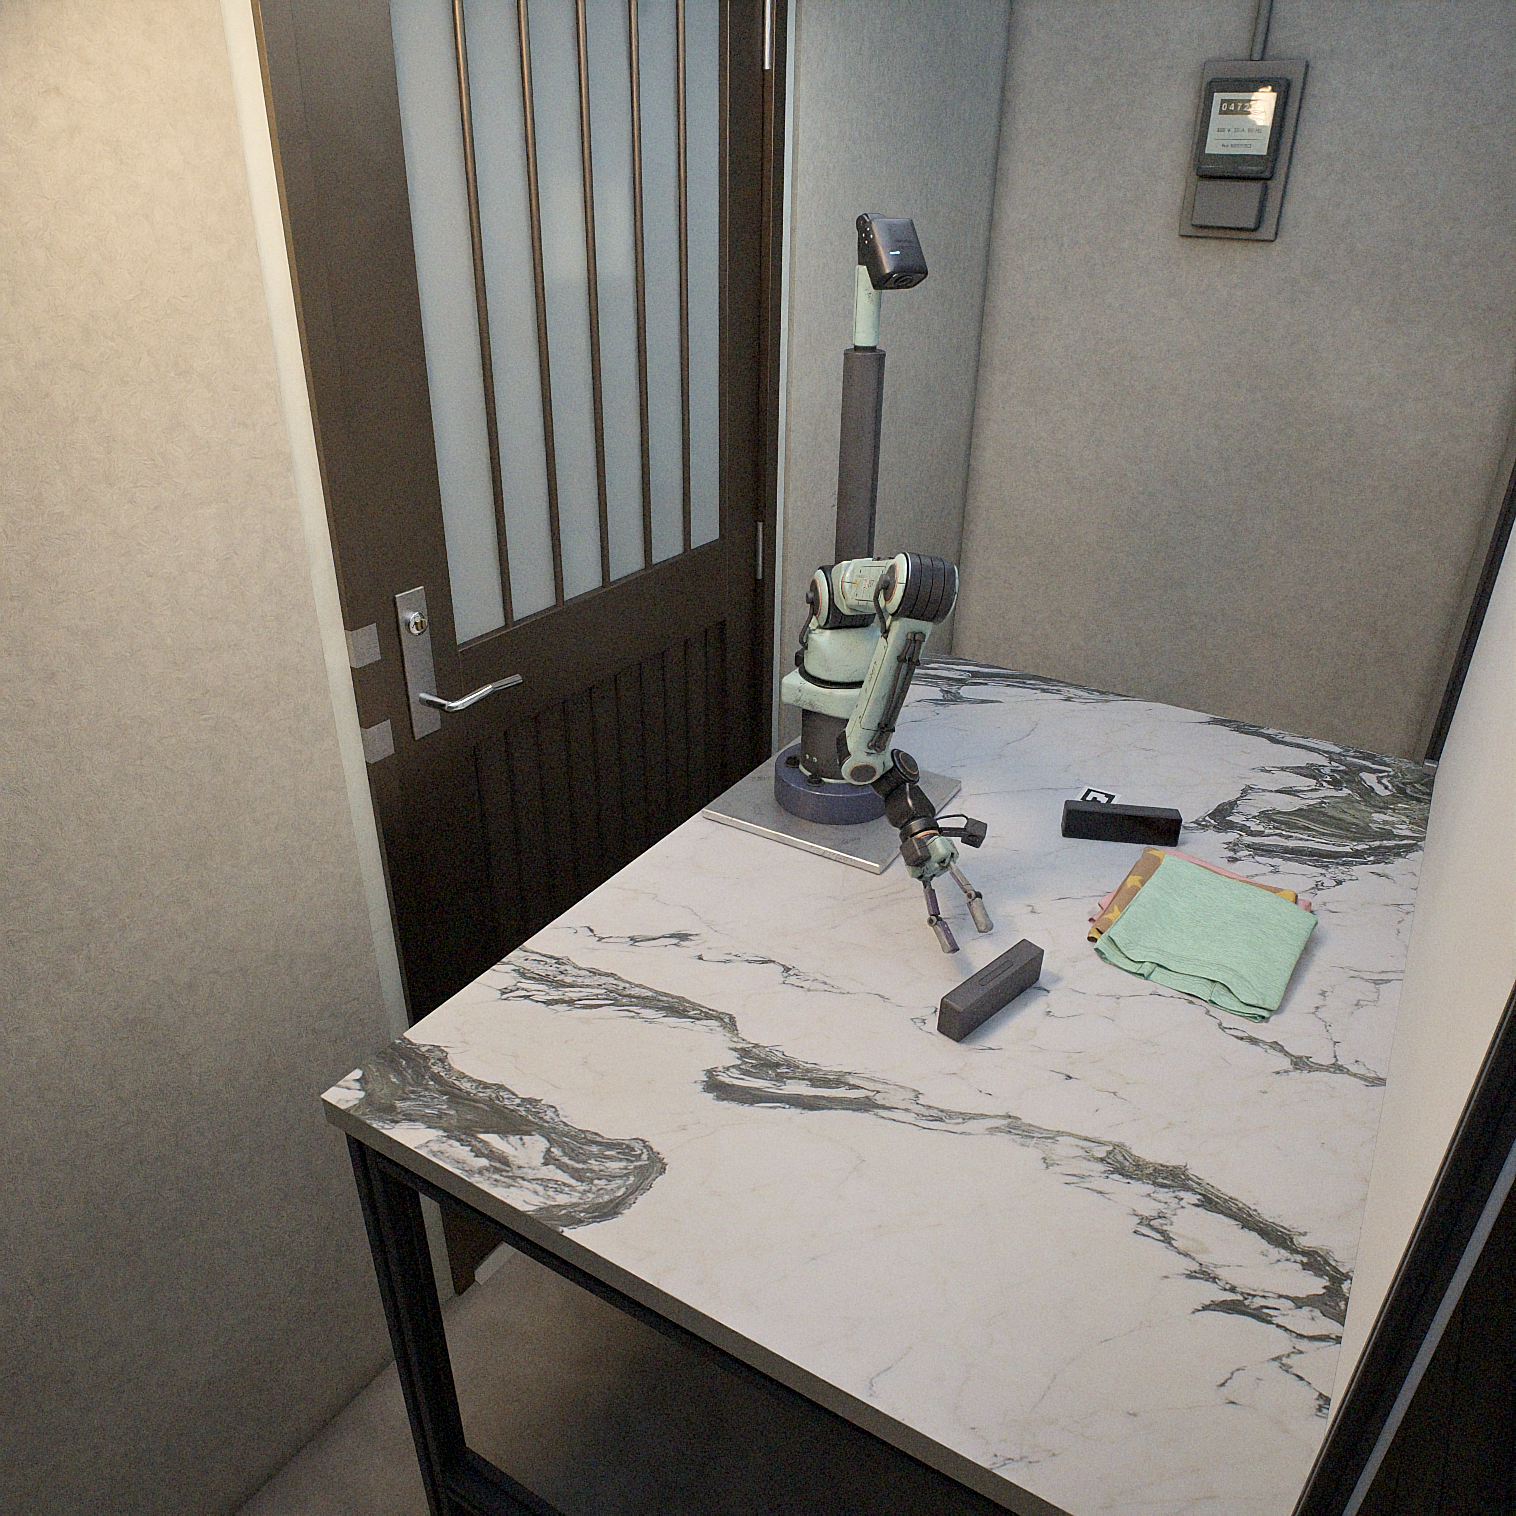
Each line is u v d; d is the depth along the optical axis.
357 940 1.413
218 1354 1.392
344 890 1.374
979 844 1.328
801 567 2.107
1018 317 2.454
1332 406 2.190
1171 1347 0.858
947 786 1.617
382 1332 1.656
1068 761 1.723
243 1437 1.466
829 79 1.773
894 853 1.464
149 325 1.002
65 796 1.051
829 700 1.461
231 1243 1.365
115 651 1.056
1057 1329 0.871
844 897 1.392
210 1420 1.409
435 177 1.253
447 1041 1.151
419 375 1.287
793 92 1.724
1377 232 2.041
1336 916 1.370
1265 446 2.283
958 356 2.440
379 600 1.325
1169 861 1.395
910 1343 0.859
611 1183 0.993
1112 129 2.213
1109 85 2.186
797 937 1.318
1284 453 2.269
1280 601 2.382
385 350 1.240
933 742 1.773
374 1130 1.048
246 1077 1.320
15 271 0.899
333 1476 1.539
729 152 1.642
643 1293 0.915
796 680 1.482
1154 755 1.746
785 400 1.934
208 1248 1.336
